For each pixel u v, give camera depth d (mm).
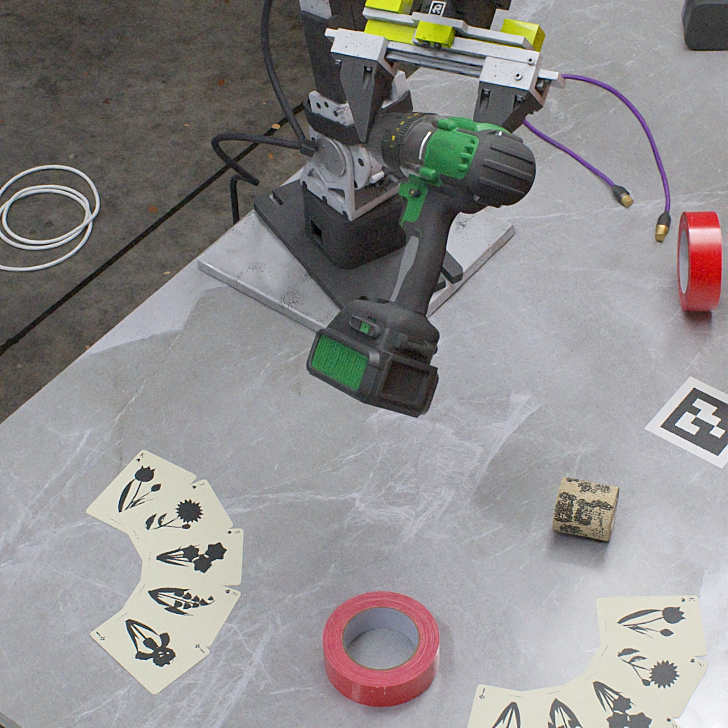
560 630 1683
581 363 1898
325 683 1651
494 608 1700
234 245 2003
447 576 1725
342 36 1577
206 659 1671
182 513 1780
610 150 2114
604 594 1708
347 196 1890
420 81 2203
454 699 1637
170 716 1632
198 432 1848
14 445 1843
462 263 1977
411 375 1489
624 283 1973
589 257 2000
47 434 1851
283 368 1903
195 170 3207
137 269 3049
